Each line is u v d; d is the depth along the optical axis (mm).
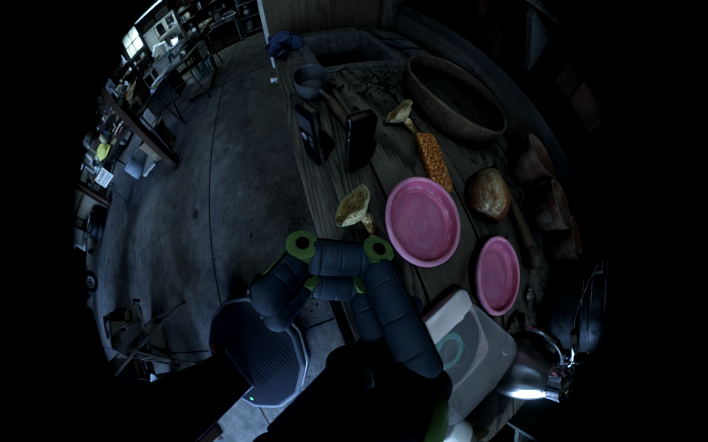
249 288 51
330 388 50
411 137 301
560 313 132
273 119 1433
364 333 69
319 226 239
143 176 1226
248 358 620
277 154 1298
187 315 844
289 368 627
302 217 1140
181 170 1246
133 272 842
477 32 291
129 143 1515
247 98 1567
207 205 1138
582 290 92
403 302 60
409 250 224
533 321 186
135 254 909
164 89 1439
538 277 217
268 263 1033
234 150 1313
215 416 261
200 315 865
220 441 457
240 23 2331
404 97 342
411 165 279
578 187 145
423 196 251
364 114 178
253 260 1032
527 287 211
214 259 1010
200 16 1480
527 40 110
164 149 1048
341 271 73
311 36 471
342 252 72
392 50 439
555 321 139
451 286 218
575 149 157
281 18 435
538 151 232
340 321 234
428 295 215
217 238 1060
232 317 682
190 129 1442
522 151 239
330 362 68
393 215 238
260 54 2018
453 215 227
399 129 305
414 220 239
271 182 1216
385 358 59
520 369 116
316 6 438
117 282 730
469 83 357
